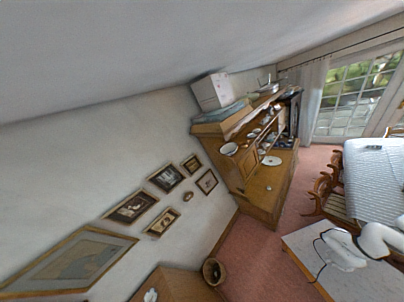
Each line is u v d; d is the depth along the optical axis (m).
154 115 0.652
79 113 0.449
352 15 0.553
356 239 0.588
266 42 0.480
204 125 0.683
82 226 0.505
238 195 1.294
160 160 0.719
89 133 0.477
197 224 1.078
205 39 0.269
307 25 0.450
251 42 0.410
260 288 1.057
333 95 1.902
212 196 1.186
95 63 0.210
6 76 0.166
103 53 0.192
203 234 1.173
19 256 0.400
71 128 0.440
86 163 0.484
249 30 0.306
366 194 0.941
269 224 1.363
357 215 0.844
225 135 0.682
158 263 0.826
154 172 0.703
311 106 2.009
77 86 0.271
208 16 0.194
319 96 1.828
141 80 0.390
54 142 0.417
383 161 1.137
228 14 0.208
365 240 0.551
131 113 0.572
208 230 1.228
